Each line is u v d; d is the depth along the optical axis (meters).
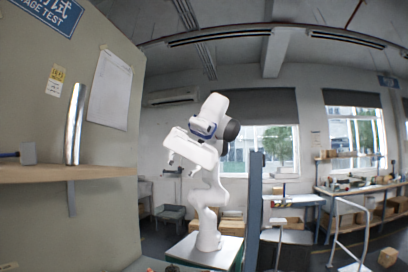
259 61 2.862
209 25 1.993
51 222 0.286
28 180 0.135
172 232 2.575
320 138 2.496
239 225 2.089
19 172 0.122
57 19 0.261
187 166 3.064
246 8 1.621
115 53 0.541
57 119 0.334
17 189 0.208
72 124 0.303
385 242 1.084
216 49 2.579
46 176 0.165
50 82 0.298
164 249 1.970
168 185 3.123
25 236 0.199
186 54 2.730
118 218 0.558
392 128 2.003
